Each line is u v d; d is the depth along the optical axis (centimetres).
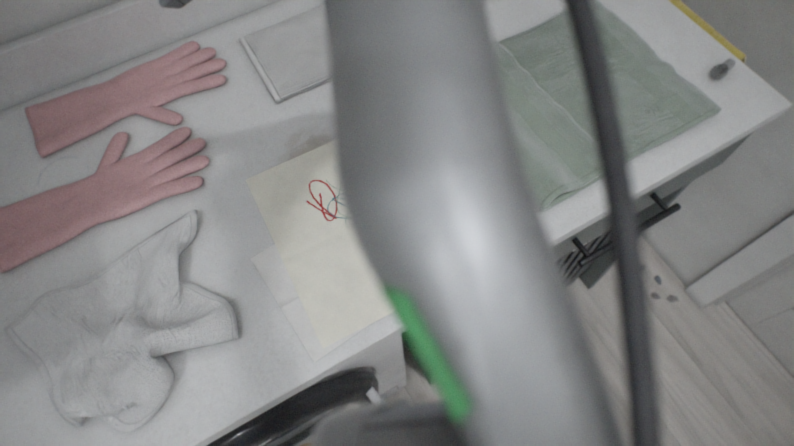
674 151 72.9
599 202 69.5
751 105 76.2
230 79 81.2
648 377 9.8
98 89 79.1
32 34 74.2
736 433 138.2
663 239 156.2
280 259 66.8
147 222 69.9
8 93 77.8
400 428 12.5
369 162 9.4
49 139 75.1
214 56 83.6
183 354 61.6
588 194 70.1
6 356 62.0
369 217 9.4
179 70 81.2
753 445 136.8
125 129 77.2
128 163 73.1
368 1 10.6
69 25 74.9
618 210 10.3
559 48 80.8
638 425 9.7
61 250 68.3
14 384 60.5
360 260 66.4
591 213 68.8
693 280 152.7
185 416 58.4
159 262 63.3
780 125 105.8
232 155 74.6
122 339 60.2
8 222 69.2
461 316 8.6
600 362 147.6
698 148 73.0
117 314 62.8
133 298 63.9
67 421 57.7
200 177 72.1
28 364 61.5
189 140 74.6
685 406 141.6
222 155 74.6
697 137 73.9
